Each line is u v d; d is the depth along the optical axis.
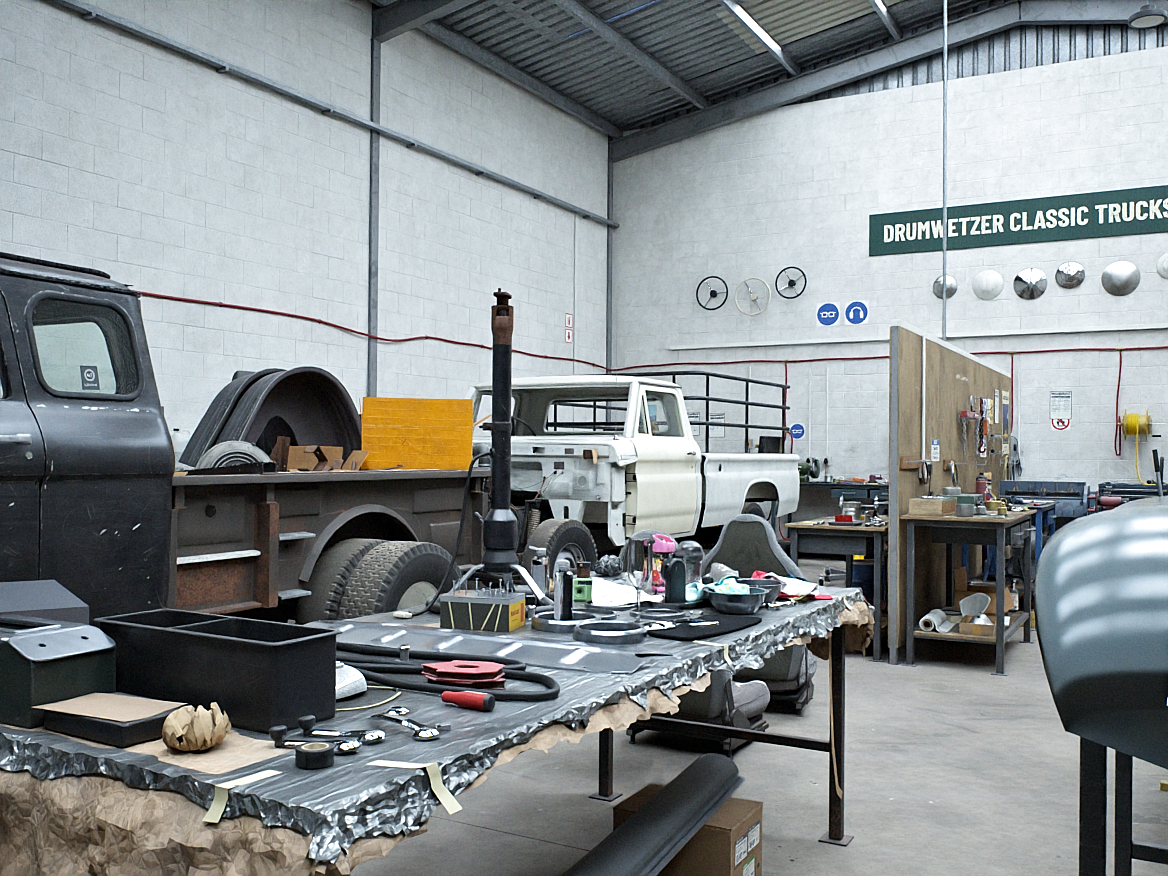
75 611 2.463
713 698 4.201
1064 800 3.800
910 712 5.089
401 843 3.335
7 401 3.417
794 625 2.811
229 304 8.629
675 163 14.015
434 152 10.880
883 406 12.636
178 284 8.219
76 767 1.501
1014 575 7.694
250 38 8.845
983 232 12.090
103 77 7.637
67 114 7.391
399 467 5.840
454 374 11.343
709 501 9.149
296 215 9.315
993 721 4.927
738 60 12.773
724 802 3.086
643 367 14.207
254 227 8.892
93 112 7.568
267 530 4.624
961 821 3.576
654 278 14.144
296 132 9.308
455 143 11.347
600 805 3.712
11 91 7.035
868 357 12.707
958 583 6.838
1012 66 12.028
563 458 8.061
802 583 3.289
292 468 5.821
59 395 3.584
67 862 1.459
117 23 7.627
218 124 8.555
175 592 4.165
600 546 8.665
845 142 12.903
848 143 12.885
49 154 7.273
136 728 1.548
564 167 13.347
